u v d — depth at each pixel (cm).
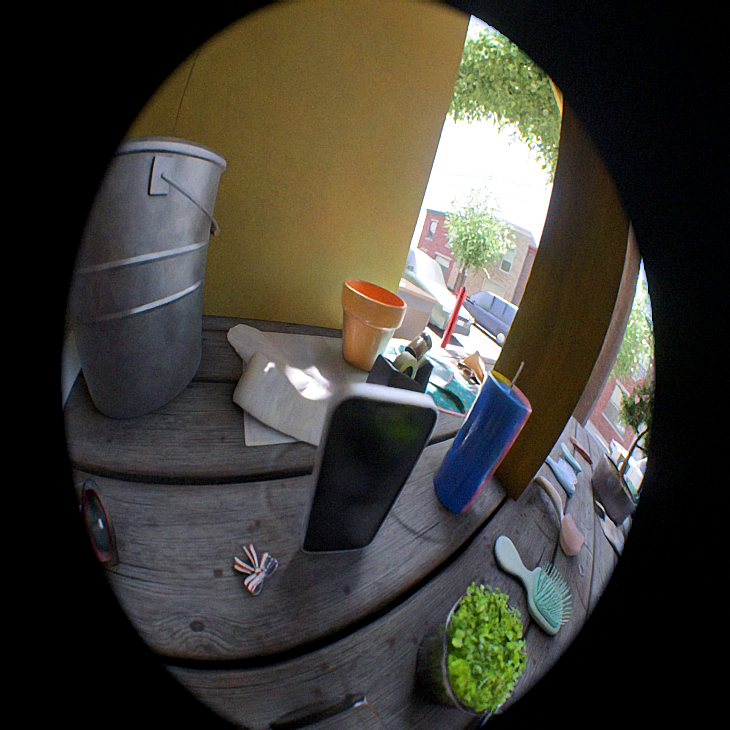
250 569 13.4
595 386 127.2
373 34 23.5
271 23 15.3
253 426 25.0
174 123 18.5
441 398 47.7
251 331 40.0
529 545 22.7
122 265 10.3
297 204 39.7
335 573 16.3
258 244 40.0
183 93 16.0
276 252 42.6
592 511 32.0
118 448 13.1
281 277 45.7
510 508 28.3
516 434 19.9
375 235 50.9
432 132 41.9
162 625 6.4
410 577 17.7
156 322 16.3
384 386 31.6
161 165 9.3
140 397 16.8
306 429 27.1
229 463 20.1
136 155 6.8
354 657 11.1
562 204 20.3
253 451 22.6
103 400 12.9
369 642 12.3
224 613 10.2
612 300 14.9
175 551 11.3
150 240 12.2
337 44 23.4
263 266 42.7
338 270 51.2
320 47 22.9
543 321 26.6
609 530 25.6
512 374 32.1
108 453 11.8
